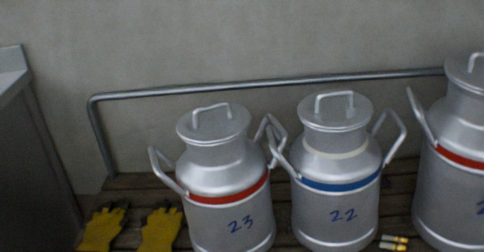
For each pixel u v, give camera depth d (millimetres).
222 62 1216
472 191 861
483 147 816
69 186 1503
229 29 1164
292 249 1066
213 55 1207
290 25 1147
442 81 1199
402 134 924
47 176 1358
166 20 1161
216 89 1209
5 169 1136
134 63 1234
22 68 1243
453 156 859
